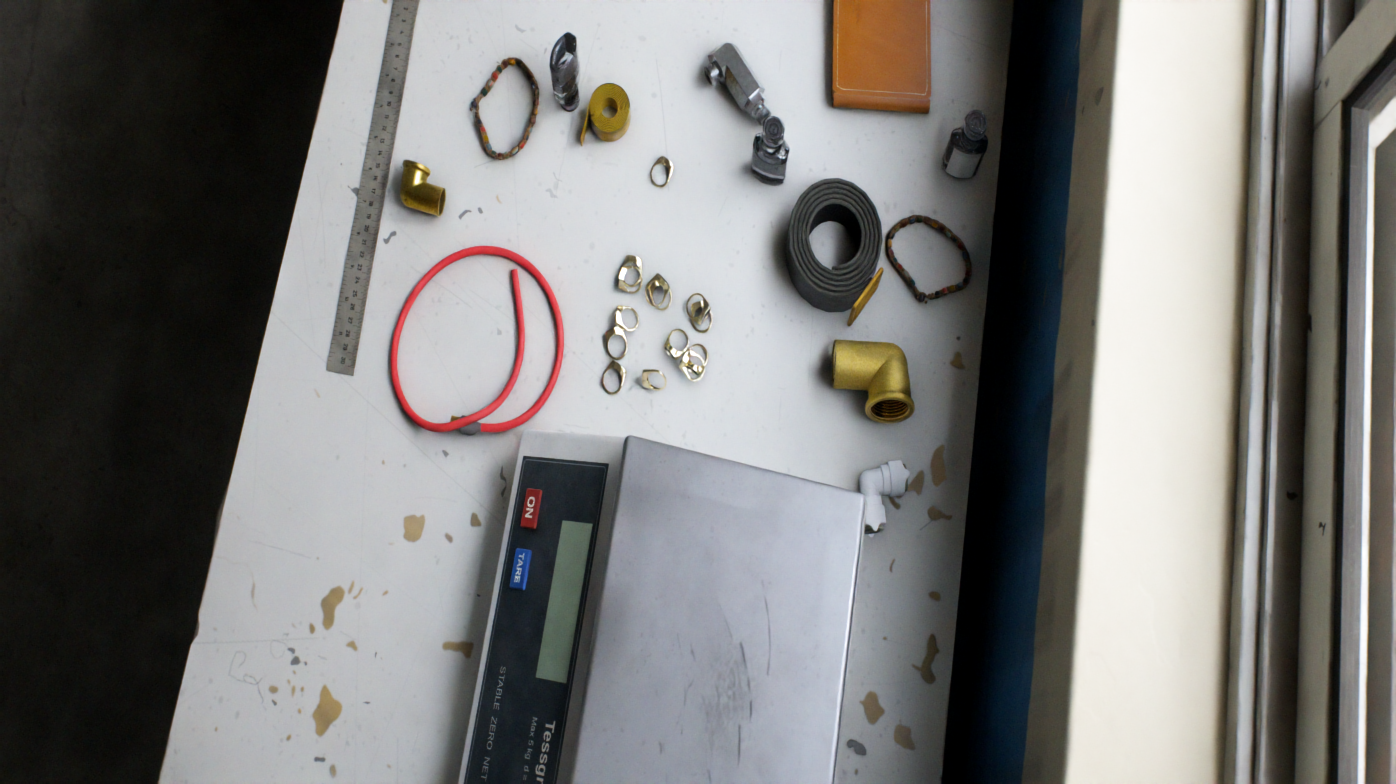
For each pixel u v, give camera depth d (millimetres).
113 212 1965
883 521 1064
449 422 1085
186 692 1046
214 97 2014
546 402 1108
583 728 934
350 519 1082
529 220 1149
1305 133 892
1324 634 763
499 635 1013
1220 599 830
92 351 1910
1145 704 814
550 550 1013
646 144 1168
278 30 2043
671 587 960
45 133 1996
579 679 968
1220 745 808
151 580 1828
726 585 960
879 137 1172
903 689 1051
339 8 2054
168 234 1957
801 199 1119
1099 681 817
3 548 1837
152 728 1778
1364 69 815
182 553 1838
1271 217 877
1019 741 923
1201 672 819
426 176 1143
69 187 1974
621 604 956
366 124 1171
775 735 934
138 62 2028
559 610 993
